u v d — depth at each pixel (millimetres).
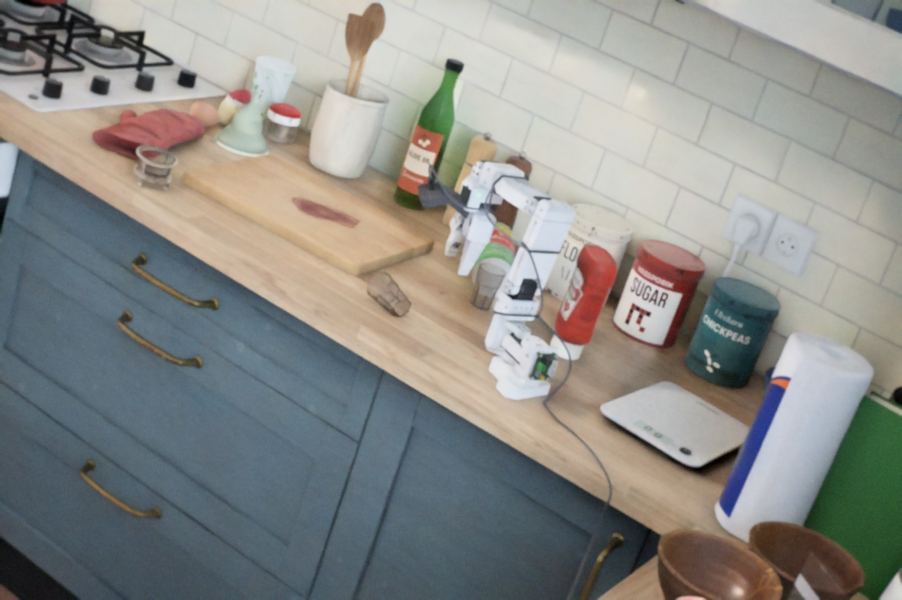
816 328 2482
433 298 2385
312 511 2350
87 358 2567
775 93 2458
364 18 2626
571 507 2109
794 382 1899
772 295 2468
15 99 2600
